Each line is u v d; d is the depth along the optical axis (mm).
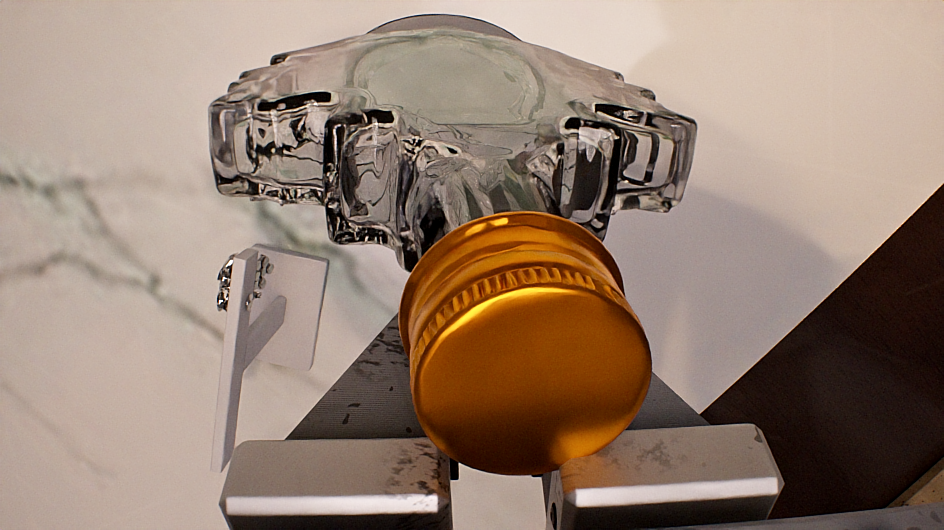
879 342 359
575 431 85
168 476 379
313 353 354
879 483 382
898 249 345
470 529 387
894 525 75
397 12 315
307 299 343
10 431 372
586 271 80
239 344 270
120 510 385
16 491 383
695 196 337
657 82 323
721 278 348
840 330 357
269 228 341
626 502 83
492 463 86
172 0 313
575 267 79
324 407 100
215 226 341
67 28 315
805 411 369
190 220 340
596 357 79
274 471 85
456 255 85
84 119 327
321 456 87
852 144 330
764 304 352
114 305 352
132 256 345
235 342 264
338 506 82
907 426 372
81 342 357
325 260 341
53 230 341
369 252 344
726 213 339
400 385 103
